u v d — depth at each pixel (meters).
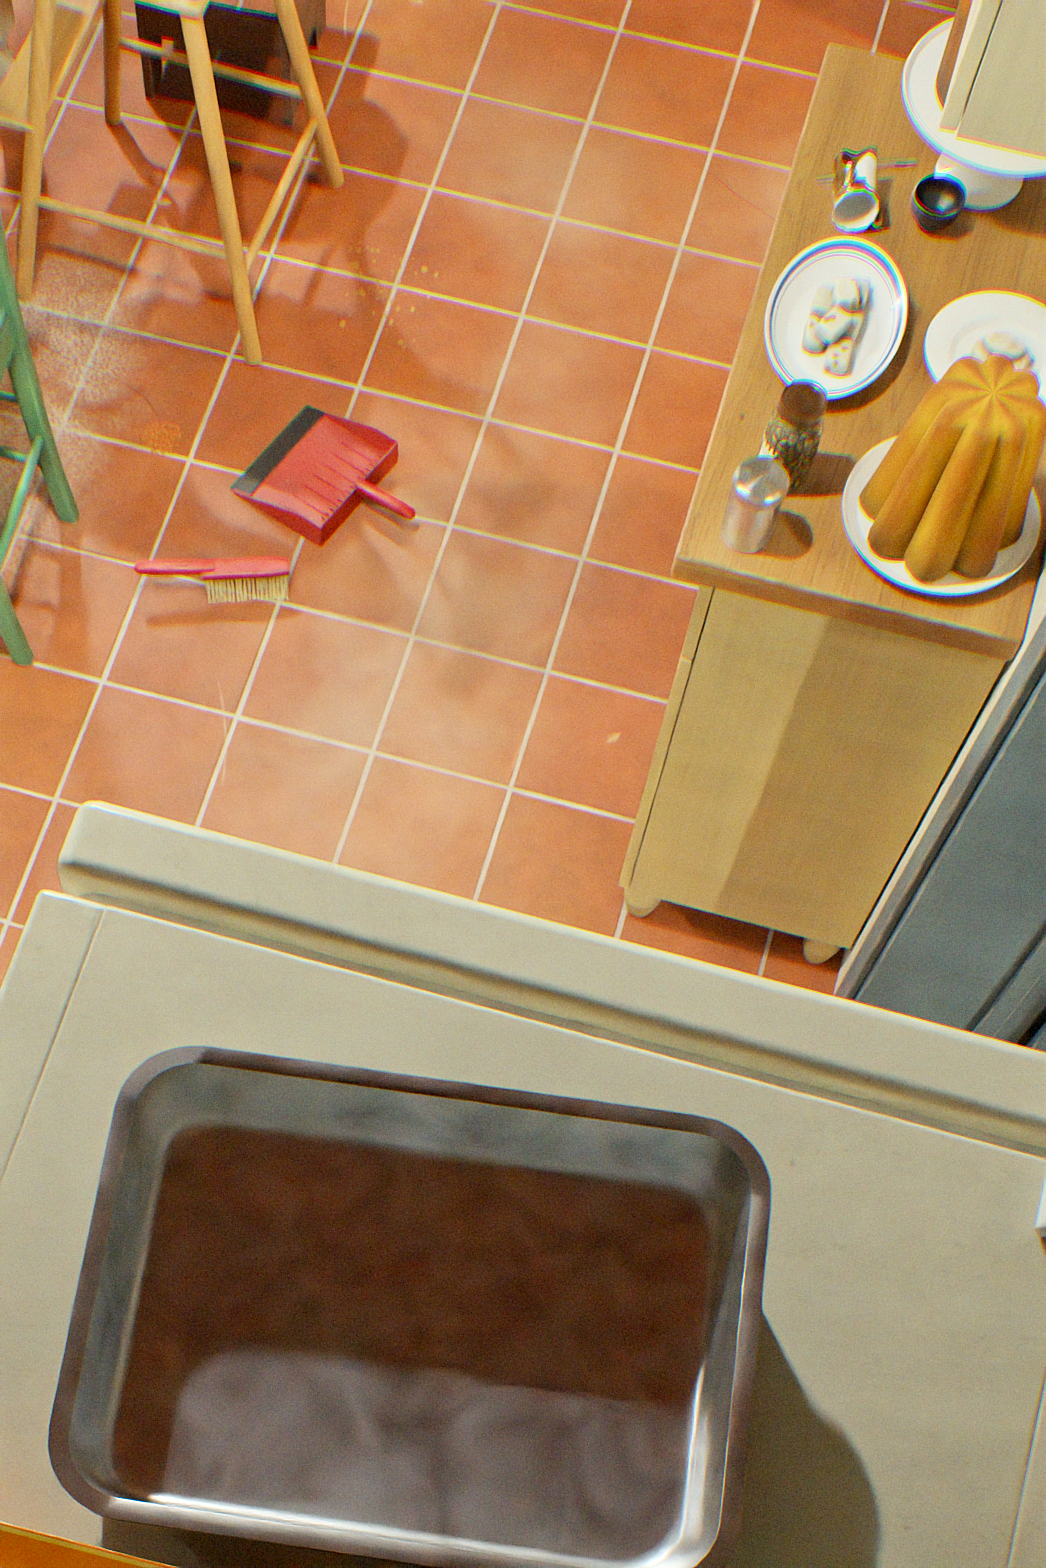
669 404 3.249
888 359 2.193
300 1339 0.827
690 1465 0.809
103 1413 0.810
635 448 3.223
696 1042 0.881
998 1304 0.836
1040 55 1.622
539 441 3.225
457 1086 0.815
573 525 3.177
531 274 3.327
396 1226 0.842
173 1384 0.820
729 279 3.327
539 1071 0.866
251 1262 0.837
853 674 2.268
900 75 2.350
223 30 3.264
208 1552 0.802
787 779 2.500
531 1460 0.812
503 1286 0.834
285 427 3.229
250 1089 0.830
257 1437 0.814
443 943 0.889
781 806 2.561
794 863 2.680
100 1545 0.802
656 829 2.700
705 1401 0.810
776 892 2.764
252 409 3.239
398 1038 0.870
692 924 2.965
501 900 2.974
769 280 2.257
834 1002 0.883
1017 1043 2.614
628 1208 0.845
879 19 3.503
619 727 3.066
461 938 0.890
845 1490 0.812
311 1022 0.872
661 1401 0.820
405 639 3.110
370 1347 0.826
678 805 2.628
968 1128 0.877
